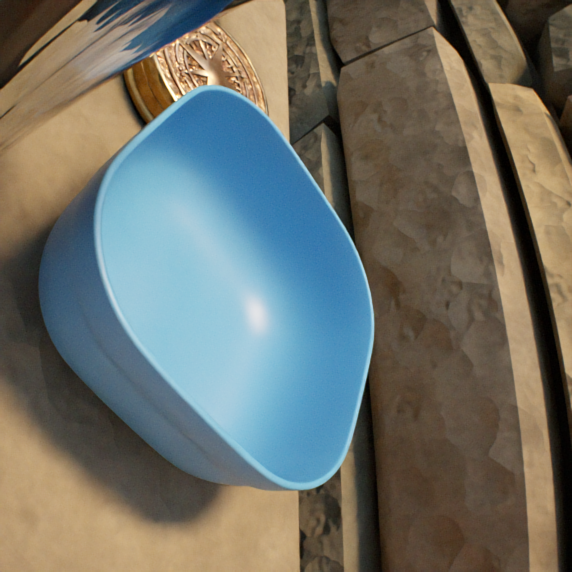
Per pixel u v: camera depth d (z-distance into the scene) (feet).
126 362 0.349
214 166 0.599
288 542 0.621
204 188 0.611
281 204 0.620
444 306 0.750
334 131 1.139
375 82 0.989
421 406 0.723
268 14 1.030
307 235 0.637
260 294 0.663
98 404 0.473
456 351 0.715
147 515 0.475
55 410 0.433
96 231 0.332
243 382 0.599
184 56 0.635
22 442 0.397
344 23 1.158
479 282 0.724
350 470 0.762
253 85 0.755
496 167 0.813
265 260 0.659
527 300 0.703
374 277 0.849
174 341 0.548
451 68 0.888
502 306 0.689
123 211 0.532
